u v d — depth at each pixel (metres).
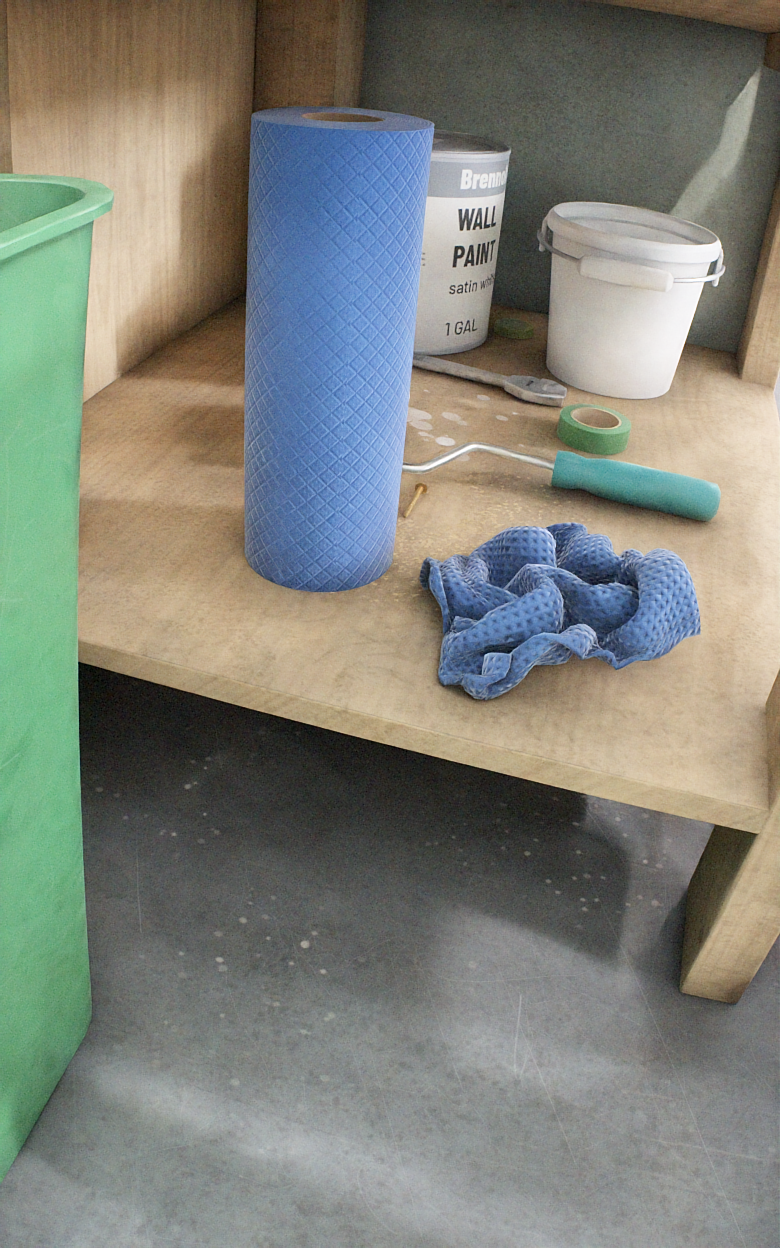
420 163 0.444
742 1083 0.493
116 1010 0.507
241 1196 0.428
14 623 0.304
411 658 0.524
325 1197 0.431
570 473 0.675
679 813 0.465
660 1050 0.511
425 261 0.841
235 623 0.537
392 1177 0.443
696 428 0.815
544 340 0.962
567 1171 0.450
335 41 0.849
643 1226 0.425
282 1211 0.423
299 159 0.424
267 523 0.550
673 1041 0.516
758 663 0.545
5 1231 0.396
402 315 0.487
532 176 0.958
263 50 0.871
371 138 0.418
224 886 0.586
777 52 0.648
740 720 0.502
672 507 0.665
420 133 0.433
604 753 0.474
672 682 0.524
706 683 0.526
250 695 0.501
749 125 0.863
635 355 0.821
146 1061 0.484
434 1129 0.466
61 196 0.292
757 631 0.571
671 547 0.643
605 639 0.510
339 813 0.644
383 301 0.472
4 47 0.419
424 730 0.481
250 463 0.542
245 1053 0.494
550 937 0.573
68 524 0.322
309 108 0.472
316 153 0.420
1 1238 0.392
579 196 0.956
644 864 0.625
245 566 0.583
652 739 0.485
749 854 0.467
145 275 0.805
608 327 0.809
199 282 0.912
